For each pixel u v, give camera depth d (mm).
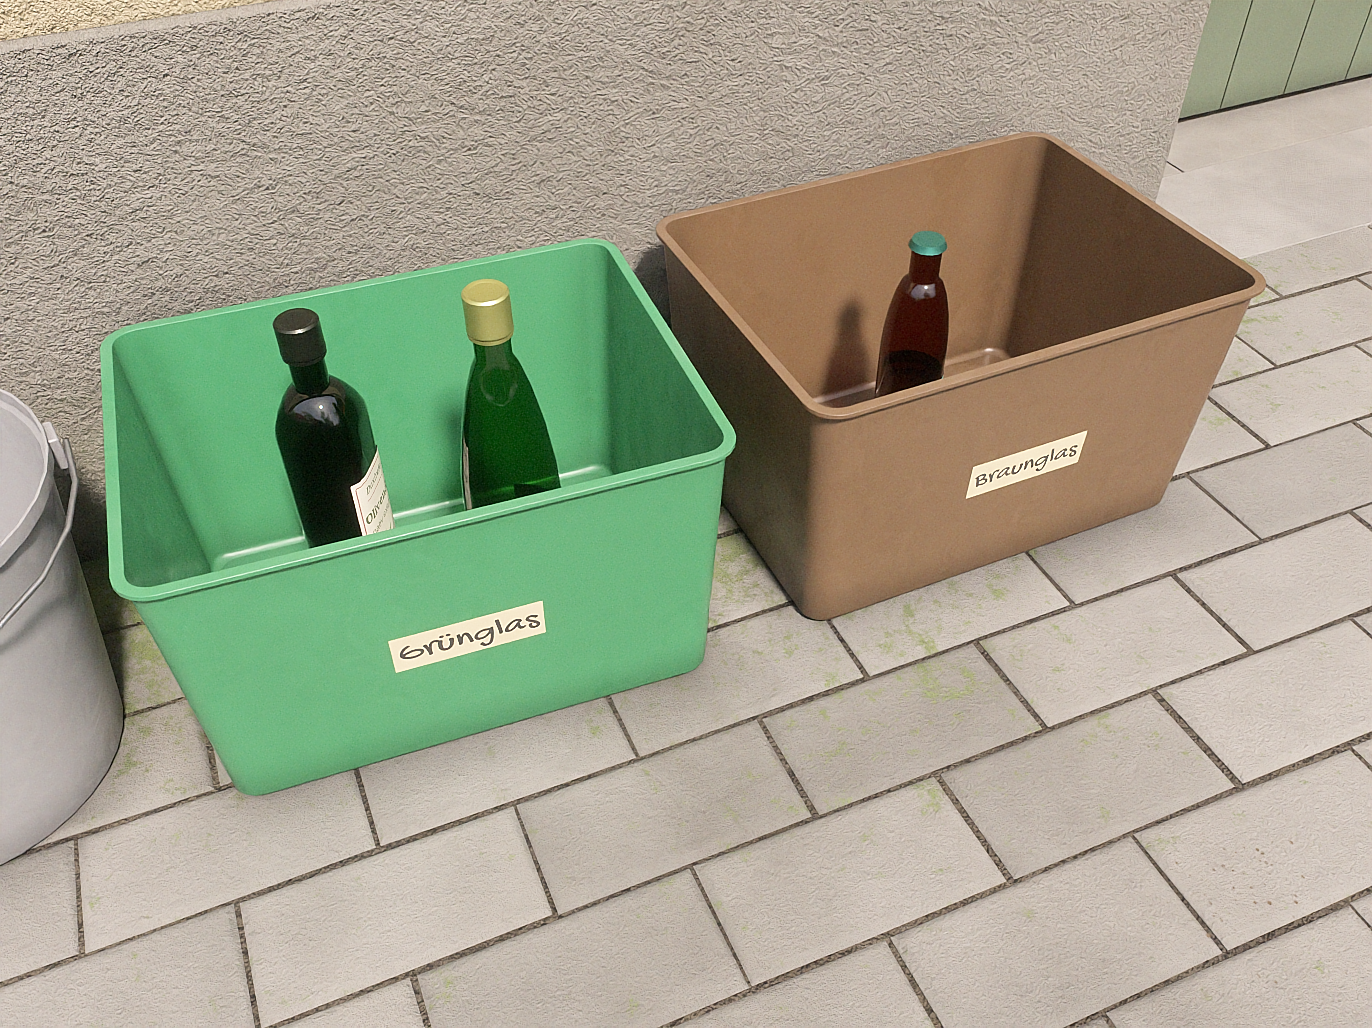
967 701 995
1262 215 1550
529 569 866
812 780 941
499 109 1014
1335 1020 802
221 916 866
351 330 1033
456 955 845
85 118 897
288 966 838
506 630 900
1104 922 853
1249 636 1041
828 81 1119
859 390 1291
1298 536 1130
